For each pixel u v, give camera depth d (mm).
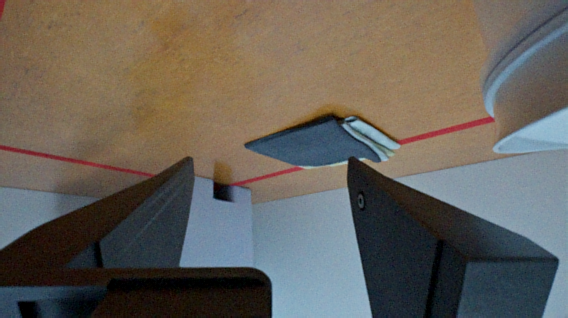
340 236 728
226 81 291
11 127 378
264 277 57
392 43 244
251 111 351
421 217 78
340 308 685
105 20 214
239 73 279
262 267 871
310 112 357
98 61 257
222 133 411
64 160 505
